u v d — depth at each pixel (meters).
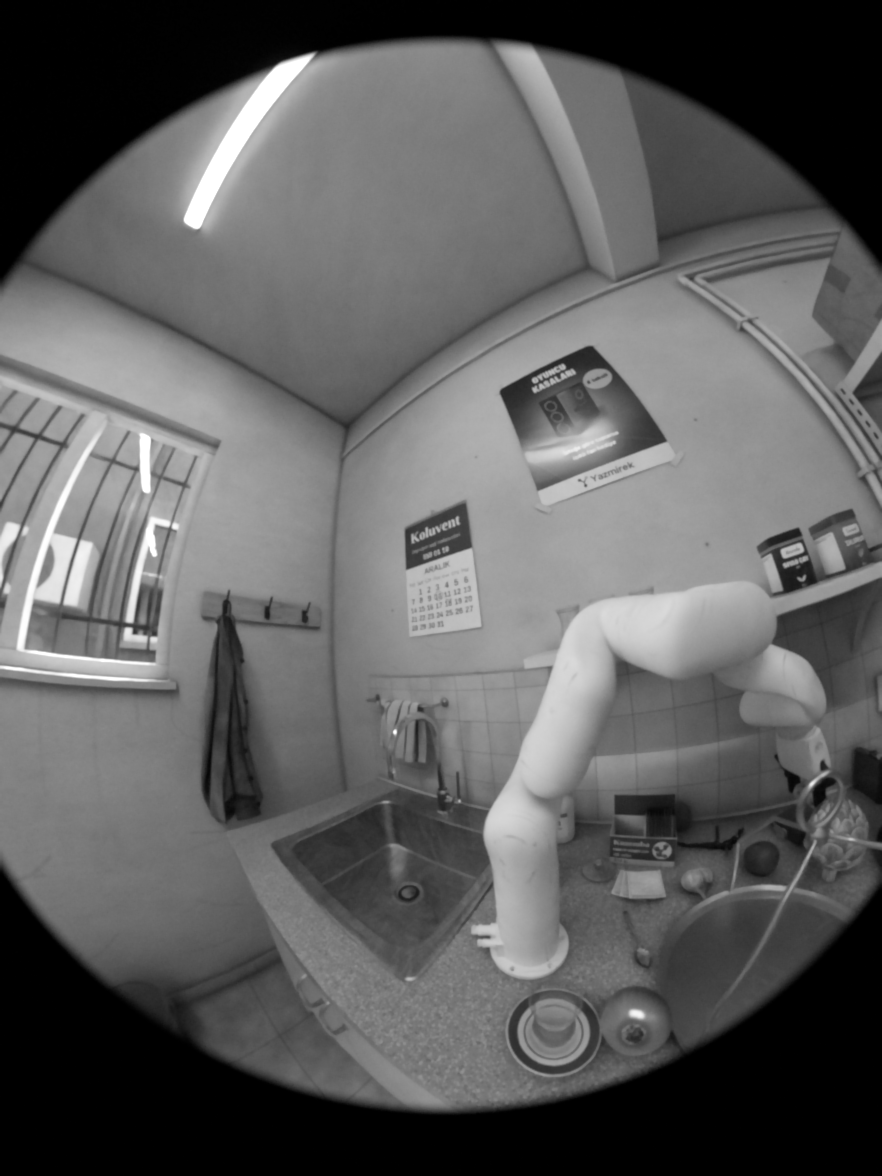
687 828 0.289
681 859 0.232
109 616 1.182
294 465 1.265
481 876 0.346
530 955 0.143
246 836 0.407
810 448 0.265
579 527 0.647
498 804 0.260
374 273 0.755
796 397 0.273
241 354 0.948
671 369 0.508
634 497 0.565
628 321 0.595
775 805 0.203
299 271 0.659
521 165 0.323
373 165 0.311
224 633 0.710
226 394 0.934
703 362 0.443
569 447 0.692
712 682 0.380
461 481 0.923
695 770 0.349
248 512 1.003
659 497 0.525
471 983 0.123
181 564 0.754
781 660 0.181
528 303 0.896
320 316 0.901
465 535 0.863
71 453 0.373
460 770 0.696
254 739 0.776
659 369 0.532
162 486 1.722
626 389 0.592
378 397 1.490
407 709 0.770
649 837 0.278
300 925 0.199
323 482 1.422
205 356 0.817
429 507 0.994
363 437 1.442
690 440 0.479
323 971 0.124
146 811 0.357
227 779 0.535
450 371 1.085
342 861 0.492
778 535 0.264
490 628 0.752
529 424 0.788
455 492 0.930
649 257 0.478
